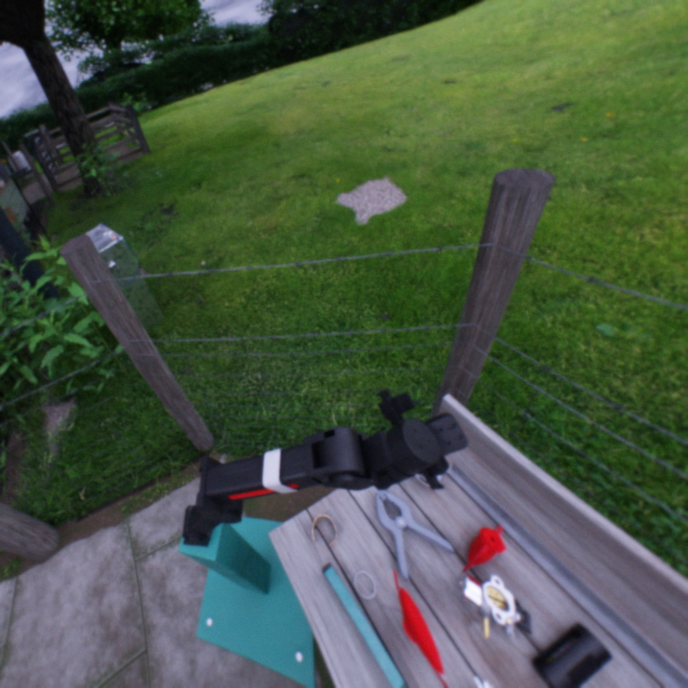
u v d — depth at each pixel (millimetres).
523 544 617
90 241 1039
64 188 7554
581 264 1943
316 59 13962
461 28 11059
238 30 18443
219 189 4625
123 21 17702
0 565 1555
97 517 1629
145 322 2689
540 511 646
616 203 2272
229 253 3304
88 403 2251
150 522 1550
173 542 1449
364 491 772
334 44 14843
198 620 1198
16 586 1468
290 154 4878
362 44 15382
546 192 609
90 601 1341
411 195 3110
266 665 1058
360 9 14860
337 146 4649
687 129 2685
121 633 1233
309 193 3811
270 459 465
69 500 1670
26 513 1586
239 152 5581
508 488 685
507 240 691
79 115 5430
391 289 2302
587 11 6768
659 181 2303
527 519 641
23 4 4382
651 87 3460
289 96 8434
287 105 7704
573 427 1314
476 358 945
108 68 16779
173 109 12263
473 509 675
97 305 1129
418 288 2229
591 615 551
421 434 390
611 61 4322
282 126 6321
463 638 557
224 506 511
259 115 7493
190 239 3735
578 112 3515
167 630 1200
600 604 544
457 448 397
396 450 384
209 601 1225
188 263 3344
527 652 536
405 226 2791
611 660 520
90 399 2302
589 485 1176
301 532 743
